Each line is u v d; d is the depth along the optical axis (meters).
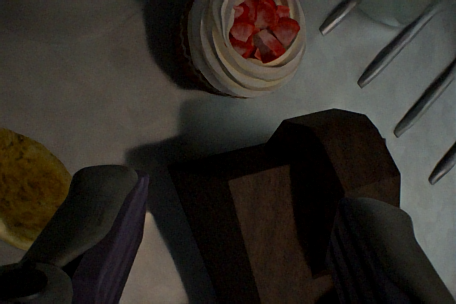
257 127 0.318
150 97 0.292
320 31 0.339
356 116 0.244
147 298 0.287
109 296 0.080
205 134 0.304
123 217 0.088
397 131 0.360
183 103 0.300
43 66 0.270
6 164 0.246
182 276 0.295
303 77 0.333
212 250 0.279
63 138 0.272
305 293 0.259
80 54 0.278
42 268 0.072
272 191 0.240
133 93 0.288
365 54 0.353
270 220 0.242
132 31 0.289
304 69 0.334
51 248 0.078
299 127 0.242
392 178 0.233
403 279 0.082
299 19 0.278
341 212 0.105
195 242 0.299
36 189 0.252
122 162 0.284
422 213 0.368
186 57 0.279
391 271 0.084
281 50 0.269
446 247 0.375
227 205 0.239
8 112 0.263
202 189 0.258
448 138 0.380
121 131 0.285
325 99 0.339
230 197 0.232
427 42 0.376
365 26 0.354
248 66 0.269
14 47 0.265
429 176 0.372
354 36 0.350
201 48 0.266
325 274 0.283
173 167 0.286
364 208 0.101
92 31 0.281
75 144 0.275
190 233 0.298
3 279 0.068
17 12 0.266
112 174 0.099
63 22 0.275
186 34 0.272
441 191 0.376
